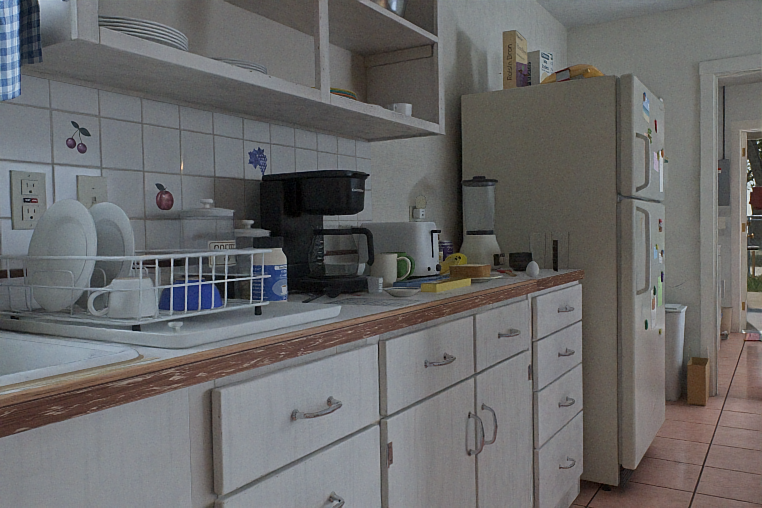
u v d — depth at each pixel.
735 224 6.487
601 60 4.392
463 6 3.059
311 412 1.095
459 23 3.022
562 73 2.768
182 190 1.627
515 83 2.879
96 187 1.416
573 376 2.480
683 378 4.207
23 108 1.286
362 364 1.228
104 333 0.983
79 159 1.388
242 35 1.807
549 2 3.983
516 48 2.880
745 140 6.558
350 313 1.283
